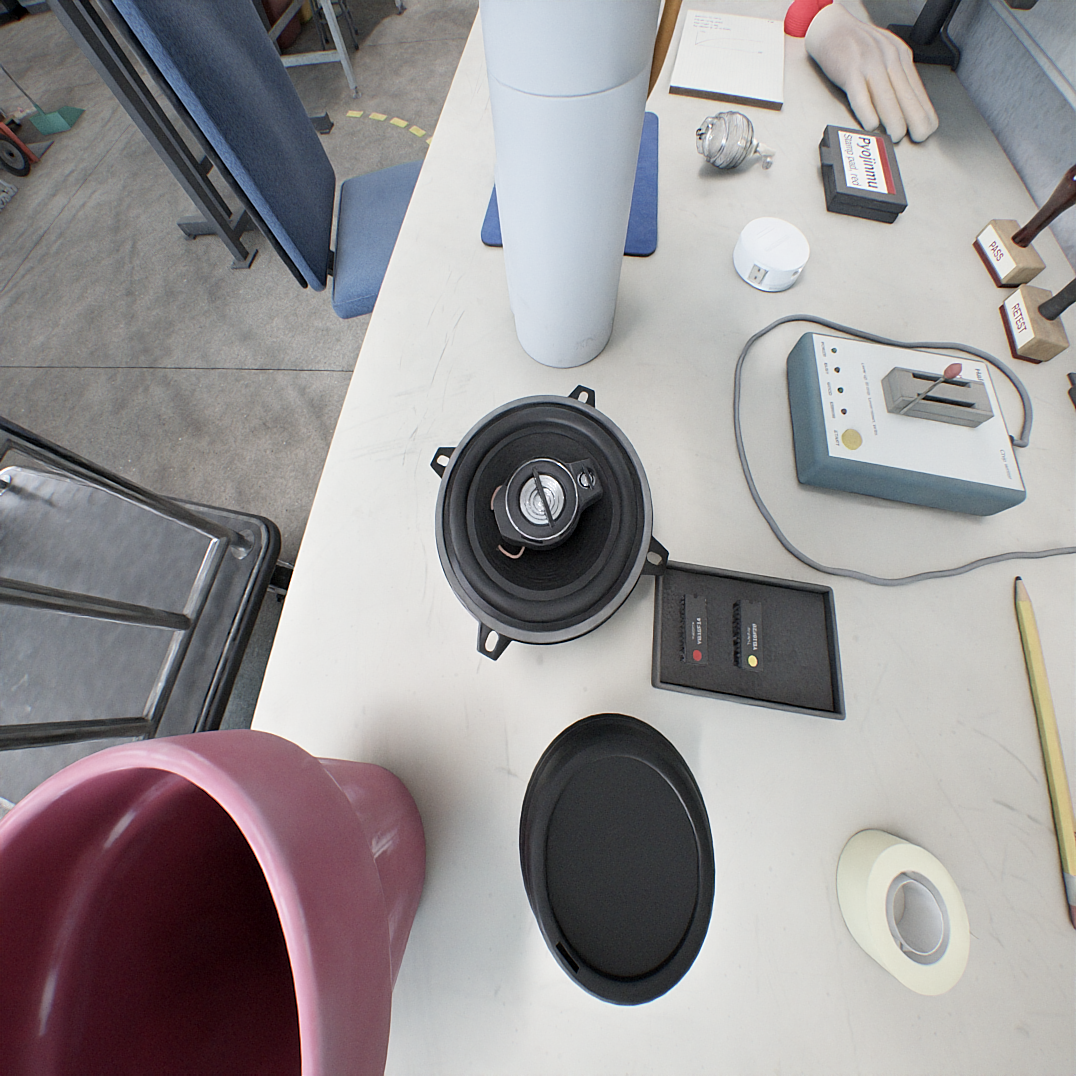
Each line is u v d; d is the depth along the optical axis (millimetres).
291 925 74
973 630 202
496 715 204
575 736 108
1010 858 167
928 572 211
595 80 138
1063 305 236
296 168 665
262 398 1262
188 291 1485
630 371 272
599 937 86
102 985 106
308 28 2301
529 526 174
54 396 1348
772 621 204
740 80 387
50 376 1387
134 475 1195
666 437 253
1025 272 268
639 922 87
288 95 676
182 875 132
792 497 234
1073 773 176
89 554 774
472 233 333
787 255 278
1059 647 195
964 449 205
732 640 202
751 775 187
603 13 122
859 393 221
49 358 1422
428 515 244
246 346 1351
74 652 703
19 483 854
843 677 199
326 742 203
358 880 96
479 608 169
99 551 775
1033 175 327
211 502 1140
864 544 222
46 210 1818
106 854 108
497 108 160
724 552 225
